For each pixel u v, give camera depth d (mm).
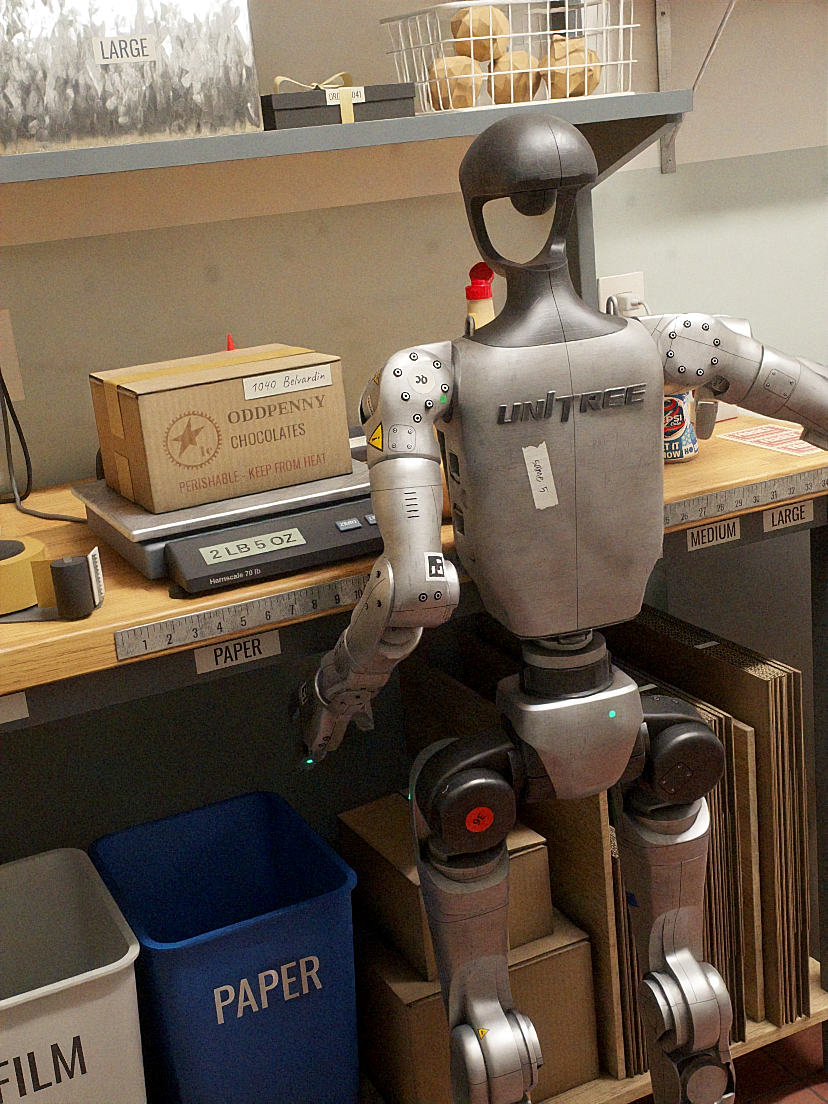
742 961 1864
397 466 1301
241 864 1922
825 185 2458
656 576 2481
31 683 1351
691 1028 1586
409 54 2087
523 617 1388
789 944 1897
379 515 1308
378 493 1308
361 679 1412
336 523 1499
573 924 1830
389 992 1746
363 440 2032
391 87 1794
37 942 1819
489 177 1299
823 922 1960
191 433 1504
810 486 1708
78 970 1844
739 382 1406
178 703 2147
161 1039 1688
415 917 1729
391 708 2308
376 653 1339
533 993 1780
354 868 1880
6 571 1409
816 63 2397
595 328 1340
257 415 1534
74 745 2091
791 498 1701
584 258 2225
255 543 1464
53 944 1829
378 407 1312
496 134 1304
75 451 2000
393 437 1307
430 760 1484
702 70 2184
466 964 1541
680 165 2325
